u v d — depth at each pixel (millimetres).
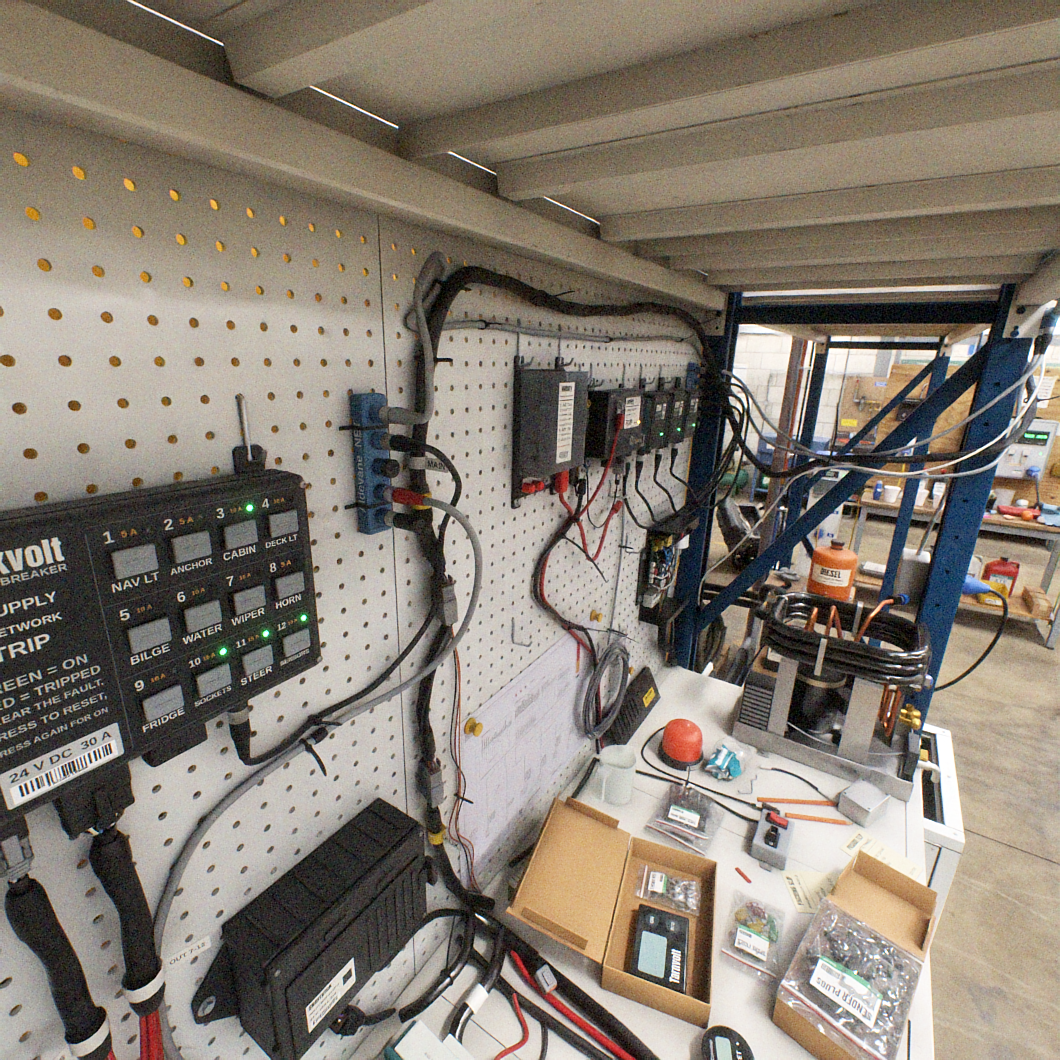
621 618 1191
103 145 316
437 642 637
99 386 335
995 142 439
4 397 300
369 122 424
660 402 1014
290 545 420
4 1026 355
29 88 259
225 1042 507
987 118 350
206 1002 474
